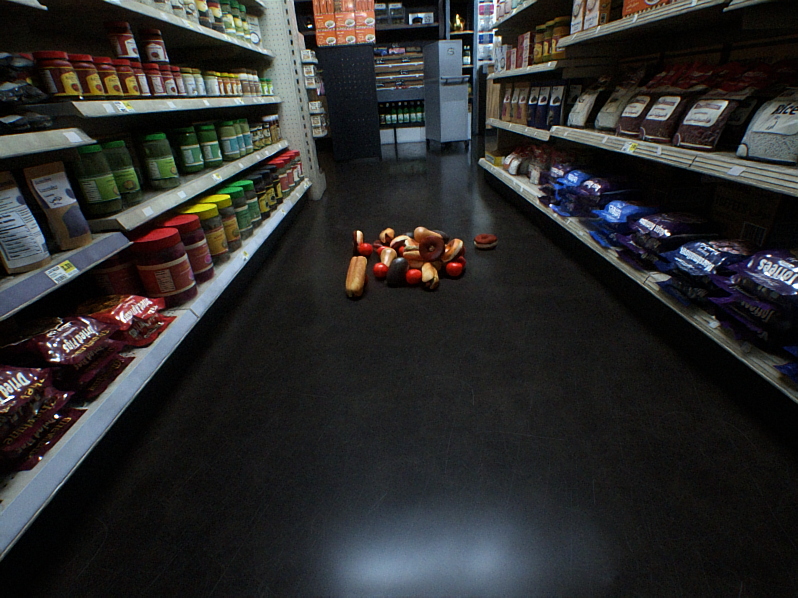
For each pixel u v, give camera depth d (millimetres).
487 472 728
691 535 606
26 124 751
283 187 2172
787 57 955
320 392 956
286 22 2332
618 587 551
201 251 1184
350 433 834
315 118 2648
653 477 698
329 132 5882
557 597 545
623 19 1186
